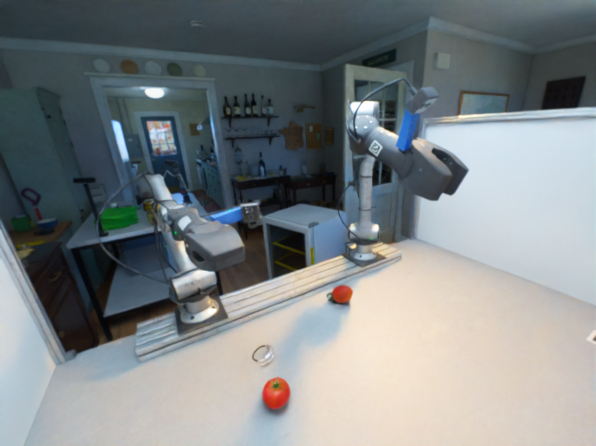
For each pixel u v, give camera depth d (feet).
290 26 8.124
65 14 6.549
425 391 1.792
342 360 2.070
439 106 9.405
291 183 13.084
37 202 6.905
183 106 21.973
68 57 8.623
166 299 6.890
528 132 2.713
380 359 2.063
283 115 12.942
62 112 8.928
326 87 13.321
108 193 10.242
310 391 1.832
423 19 7.979
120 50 9.143
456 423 1.585
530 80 11.873
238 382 1.923
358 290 2.969
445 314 2.522
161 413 1.723
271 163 13.331
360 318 2.525
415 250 3.869
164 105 21.280
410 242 4.147
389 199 10.463
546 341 2.146
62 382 1.972
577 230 2.538
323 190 15.170
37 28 7.225
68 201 7.604
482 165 3.174
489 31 9.223
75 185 8.153
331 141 13.814
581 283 2.594
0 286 1.702
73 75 8.807
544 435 1.494
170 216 1.923
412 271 3.308
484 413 1.632
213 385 1.907
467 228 3.505
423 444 1.487
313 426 1.610
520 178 2.862
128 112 20.226
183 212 1.953
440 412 1.653
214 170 16.152
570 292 2.686
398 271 3.323
